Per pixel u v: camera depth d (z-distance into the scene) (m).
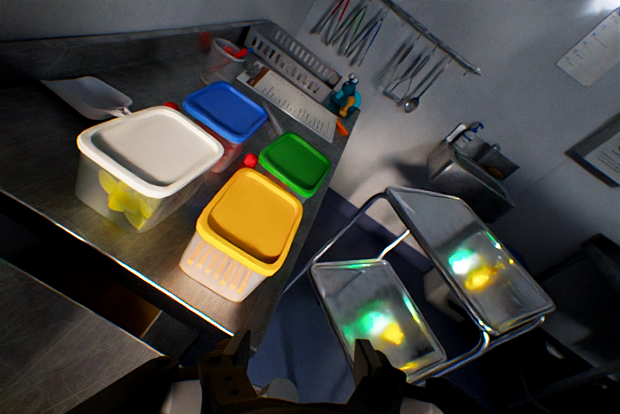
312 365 1.536
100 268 0.435
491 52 1.851
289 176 0.604
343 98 1.305
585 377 1.770
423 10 1.834
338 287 1.291
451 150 1.969
